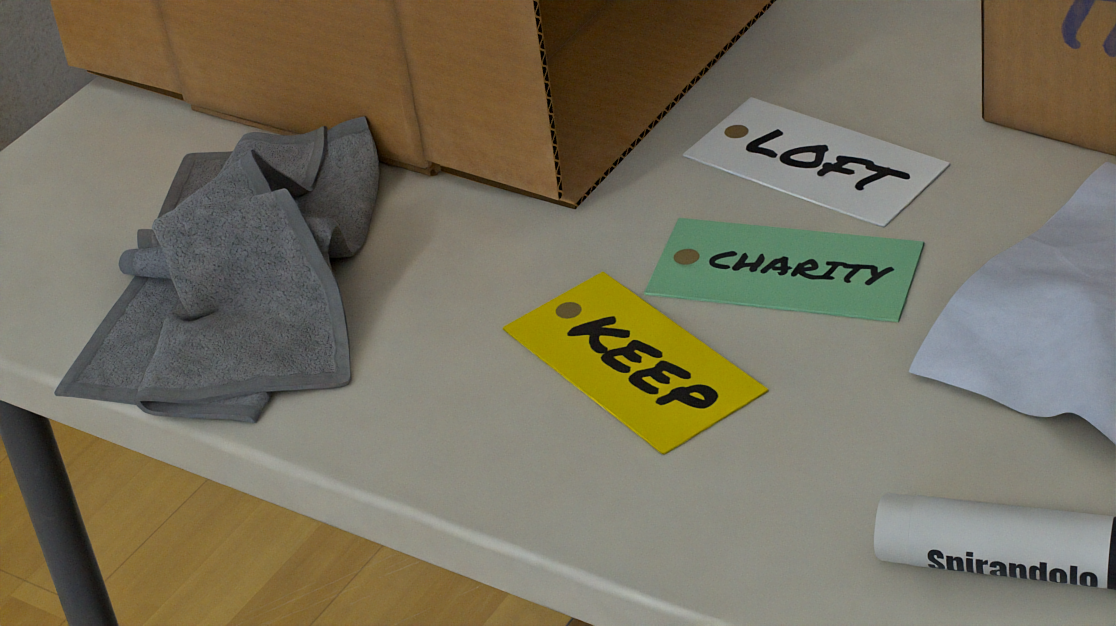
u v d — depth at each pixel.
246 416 0.888
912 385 0.860
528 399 0.881
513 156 0.963
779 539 0.804
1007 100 0.973
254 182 0.964
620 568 0.803
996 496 0.808
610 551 0.810
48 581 1.922
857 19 1.069
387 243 0.974
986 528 0.765
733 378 0.874
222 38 1.027
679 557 0.803
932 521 0.771
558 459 0.852
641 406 0.867
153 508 1.978
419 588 1.860
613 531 0.818
